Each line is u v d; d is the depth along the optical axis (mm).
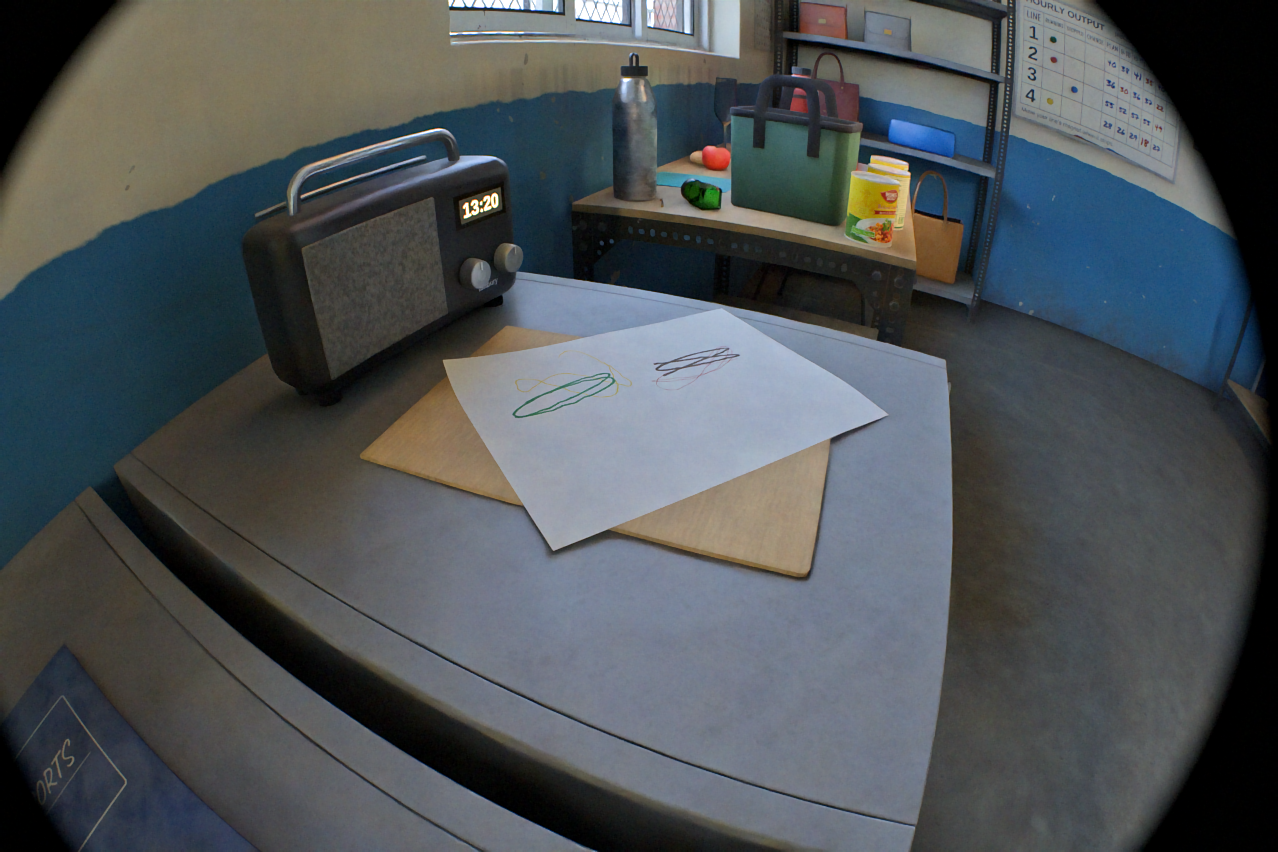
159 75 312
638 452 390
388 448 398
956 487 1426
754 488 360
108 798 166
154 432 436
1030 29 1620
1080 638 987
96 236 323
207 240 435
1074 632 1003
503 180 513
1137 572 1105
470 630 283
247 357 522
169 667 247
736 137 854
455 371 463
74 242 304
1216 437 1598
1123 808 634
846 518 341
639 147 887
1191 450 1526
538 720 244
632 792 217
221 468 388
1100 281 2132
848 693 247
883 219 757
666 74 1221
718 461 381
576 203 940
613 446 395
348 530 339
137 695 228
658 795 214
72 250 305
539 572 314
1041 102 1818
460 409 435
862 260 785
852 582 301
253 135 435
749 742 232
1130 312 2103
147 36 279
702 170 1199
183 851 159
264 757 216
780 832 196
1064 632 1009
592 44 907
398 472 383
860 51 2138
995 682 947
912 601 287
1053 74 1694
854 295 2469
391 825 198
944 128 2177
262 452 403
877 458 386
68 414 341
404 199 428
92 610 269
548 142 897
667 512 345
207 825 172
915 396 451
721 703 249
